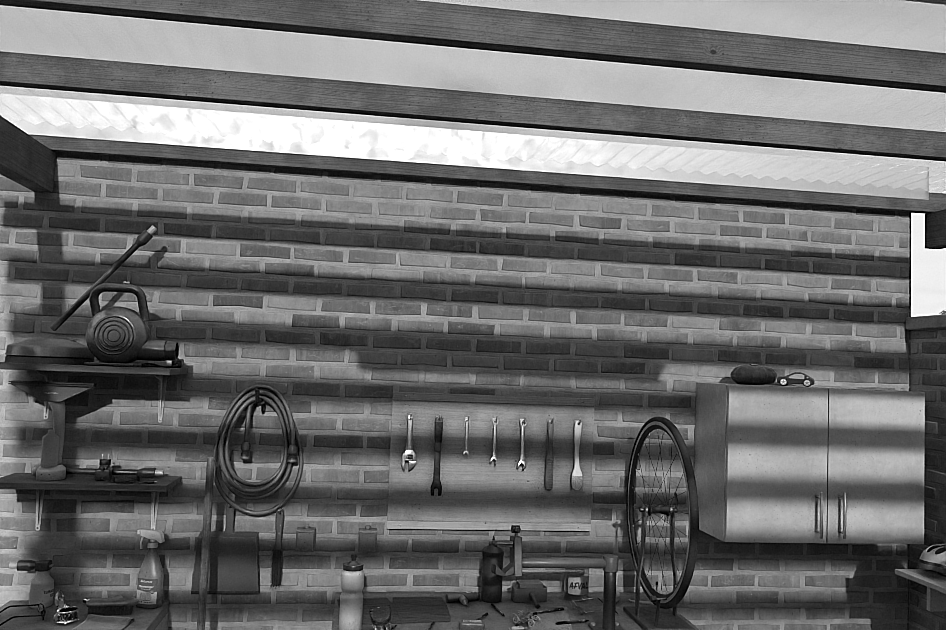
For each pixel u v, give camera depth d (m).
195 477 3.063
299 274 3.157
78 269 3.049
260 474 3.095
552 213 3.317
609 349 3.312
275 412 3.120
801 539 3.060
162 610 2.908
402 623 2.759
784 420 3.078
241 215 3.146
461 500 3.175
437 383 3.211
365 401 3.167
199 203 3.124
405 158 3.190
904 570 3.046
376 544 3.084
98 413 3.026
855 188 3.451
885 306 3.497
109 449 3.024
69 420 3.011
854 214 3.504
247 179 3.155
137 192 3.092
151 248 3.088
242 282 3.126
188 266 3.103
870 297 3.488
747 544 3.347
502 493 3.198
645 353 3.334
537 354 3.274
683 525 3.318
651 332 3.343
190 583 3.039
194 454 3.066
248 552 3.011
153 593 2.909
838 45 1.978
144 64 2.312
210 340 3.102
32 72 2.268
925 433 3.380
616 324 3.329
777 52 1.954
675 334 3.356
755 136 2.559
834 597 3.385
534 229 3.300
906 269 3.518
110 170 3.082
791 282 3.441
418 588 3.155
